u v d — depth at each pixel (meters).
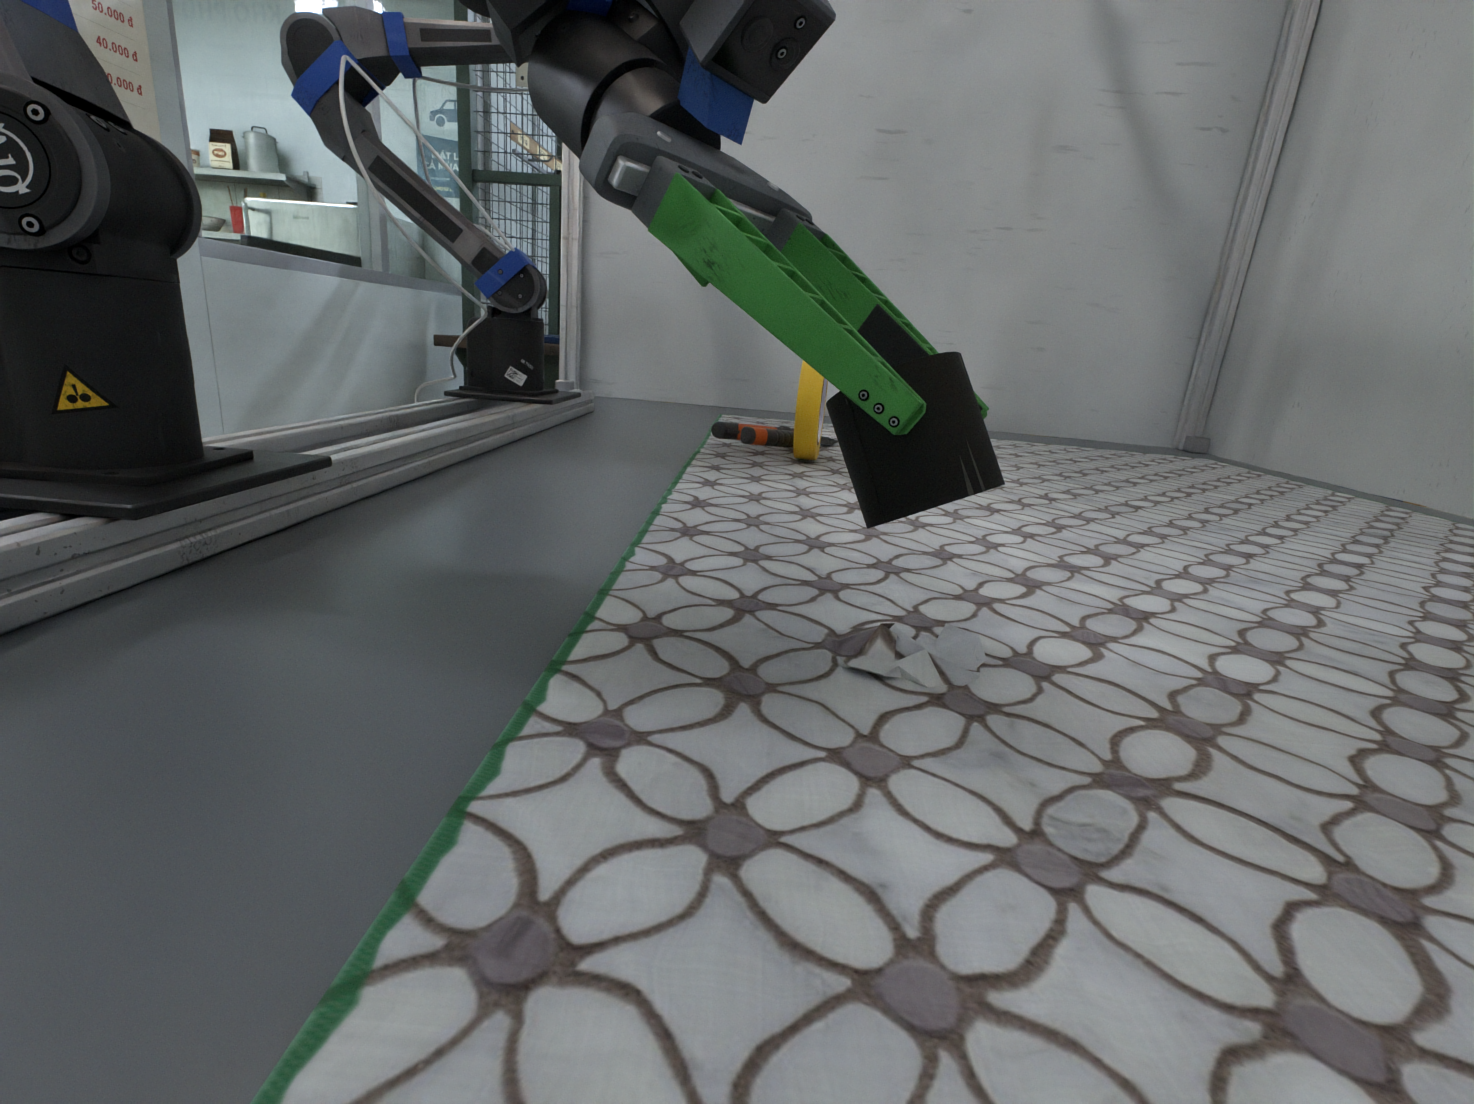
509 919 0.138
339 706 0.209
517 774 0.183
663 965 0.131
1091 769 0.207
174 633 0.245
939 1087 0.113
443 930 0.134
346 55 0.689
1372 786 0.211
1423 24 0.851
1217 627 0.337
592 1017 0.119
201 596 0.278
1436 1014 0.134
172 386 0.315
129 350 0.297
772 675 0.251
